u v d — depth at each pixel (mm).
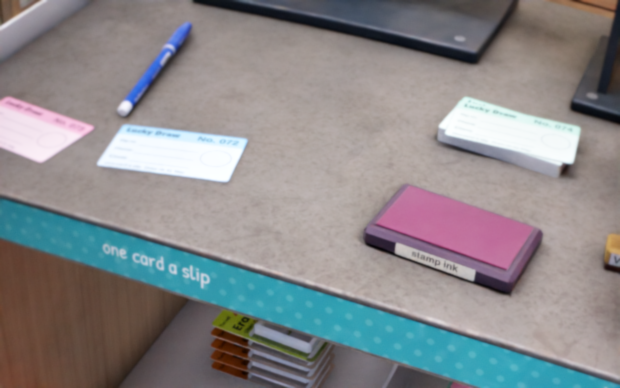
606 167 724
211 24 847
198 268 618
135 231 620
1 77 758
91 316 1037
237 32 838
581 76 832
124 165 671
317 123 731
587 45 883
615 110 771
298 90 767
